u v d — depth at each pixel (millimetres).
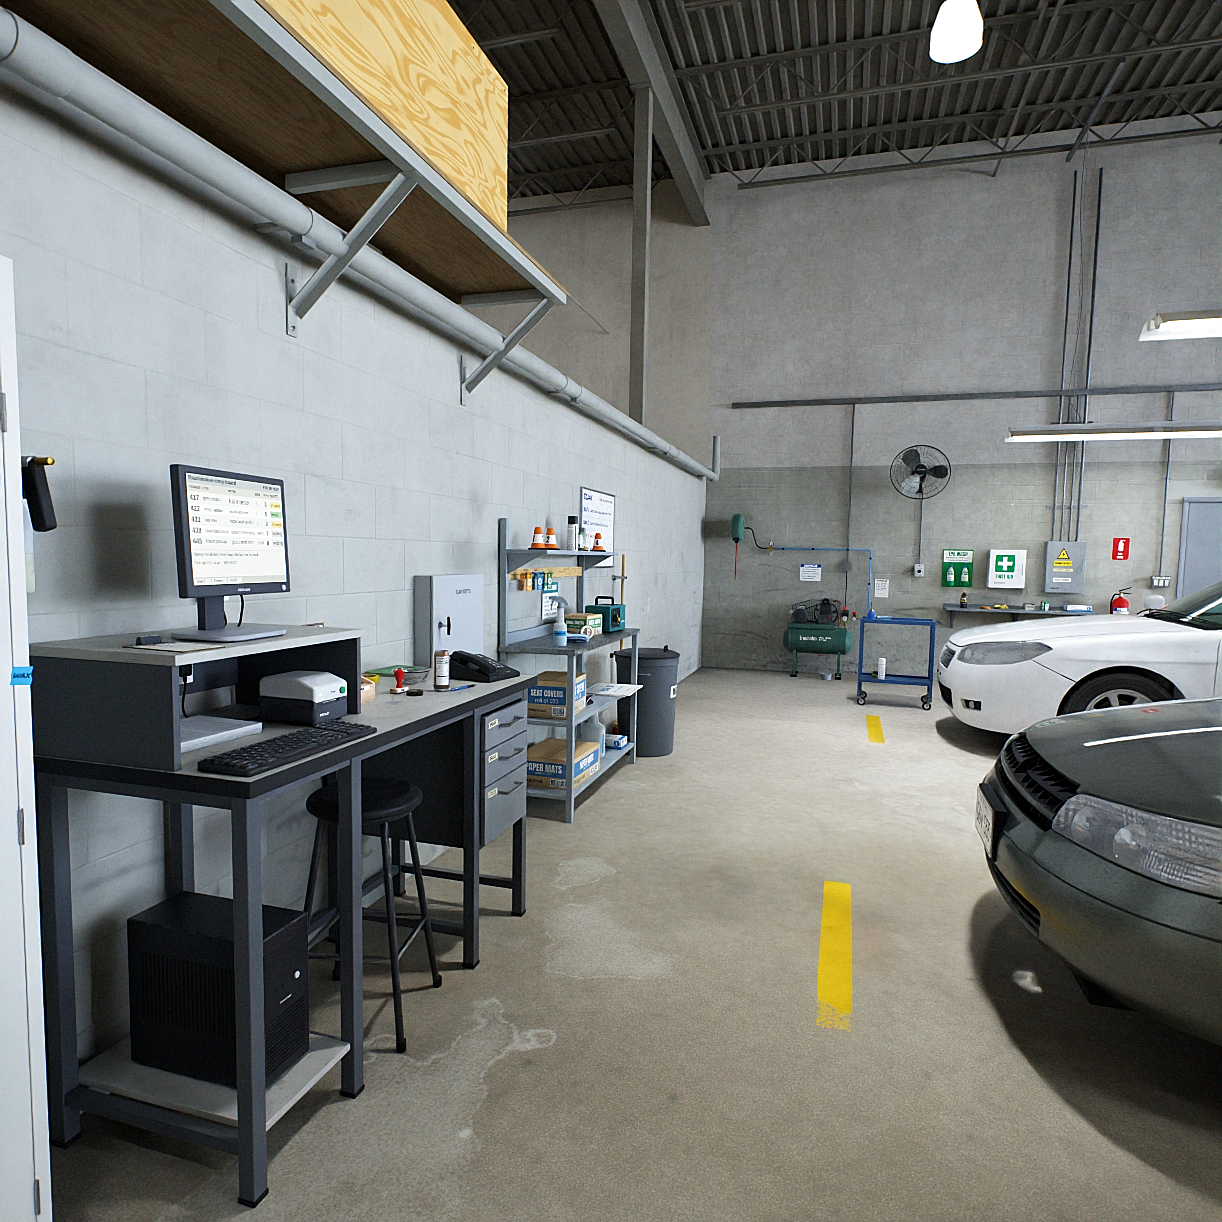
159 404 2039
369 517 2952
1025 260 8588
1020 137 8518
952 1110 1974
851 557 9338
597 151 9014
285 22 1762
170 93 2023
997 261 8668
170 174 2043
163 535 2068
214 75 1943
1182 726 2529
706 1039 2248
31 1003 1303
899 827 4066
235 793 1549
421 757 2654
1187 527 8328
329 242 2361
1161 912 1850
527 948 2749
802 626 9199
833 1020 2351
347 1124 1889
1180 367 8241
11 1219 1286
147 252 1987
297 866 2638
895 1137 1878
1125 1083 2089
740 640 9794
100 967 1941
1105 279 8381
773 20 6769
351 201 2629
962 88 7692
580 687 4284
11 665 1250
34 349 1723
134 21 1748
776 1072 2109
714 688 8290
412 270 3262
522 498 4323
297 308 2507
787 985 2540
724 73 7583
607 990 2492
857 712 7120
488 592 3959
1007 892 2451
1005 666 5427
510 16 6833
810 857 3635
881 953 2758
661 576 7636
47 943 1766
